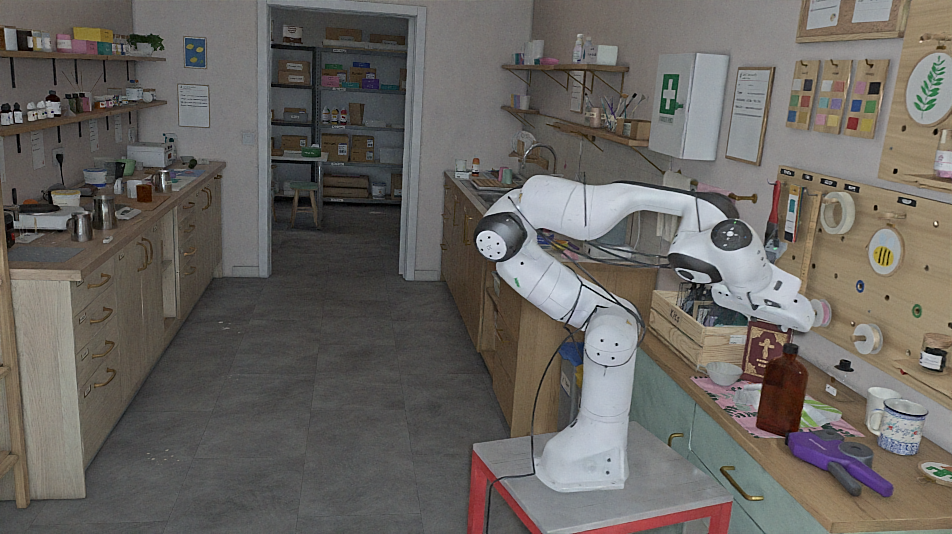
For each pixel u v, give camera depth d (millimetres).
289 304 5366
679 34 3186
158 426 3486
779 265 2339
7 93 3463
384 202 9300
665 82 2964
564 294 1621
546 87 5355
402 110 9495
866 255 1947
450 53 5784
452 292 5472
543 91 5436
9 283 2619
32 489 2850
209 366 4199
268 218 5889
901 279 1822
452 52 5784
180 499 2924
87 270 2744
